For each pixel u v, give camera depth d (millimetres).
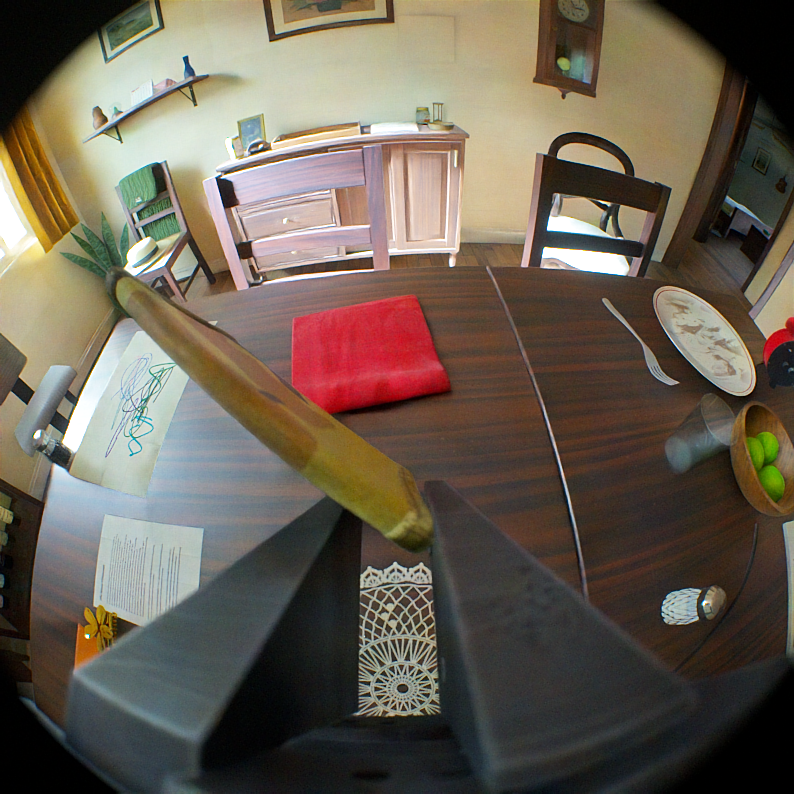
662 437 312
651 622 202
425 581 255
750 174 2375
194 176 1331
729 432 302
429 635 229
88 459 331
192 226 1609
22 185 627
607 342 398
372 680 206
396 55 924
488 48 862
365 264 1807
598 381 362
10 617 468
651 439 312
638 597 220
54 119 580
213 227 1653
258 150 1076
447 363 386
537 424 335
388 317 429
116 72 580
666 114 914
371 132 1098
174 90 794
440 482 102
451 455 322
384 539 280
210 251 1797
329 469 67
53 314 1179
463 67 973
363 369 380
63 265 1193
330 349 403
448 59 938
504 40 807
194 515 293
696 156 1072
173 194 1265
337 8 661
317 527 67
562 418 337
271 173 519
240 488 311
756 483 204
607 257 1145
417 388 352
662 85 757
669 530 251
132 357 438
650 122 1006
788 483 205
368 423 347
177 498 304
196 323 109
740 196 2897
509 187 1580
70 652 173
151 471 322
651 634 194
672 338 378
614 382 360
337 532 70
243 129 1086
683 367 369
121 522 283
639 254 635
